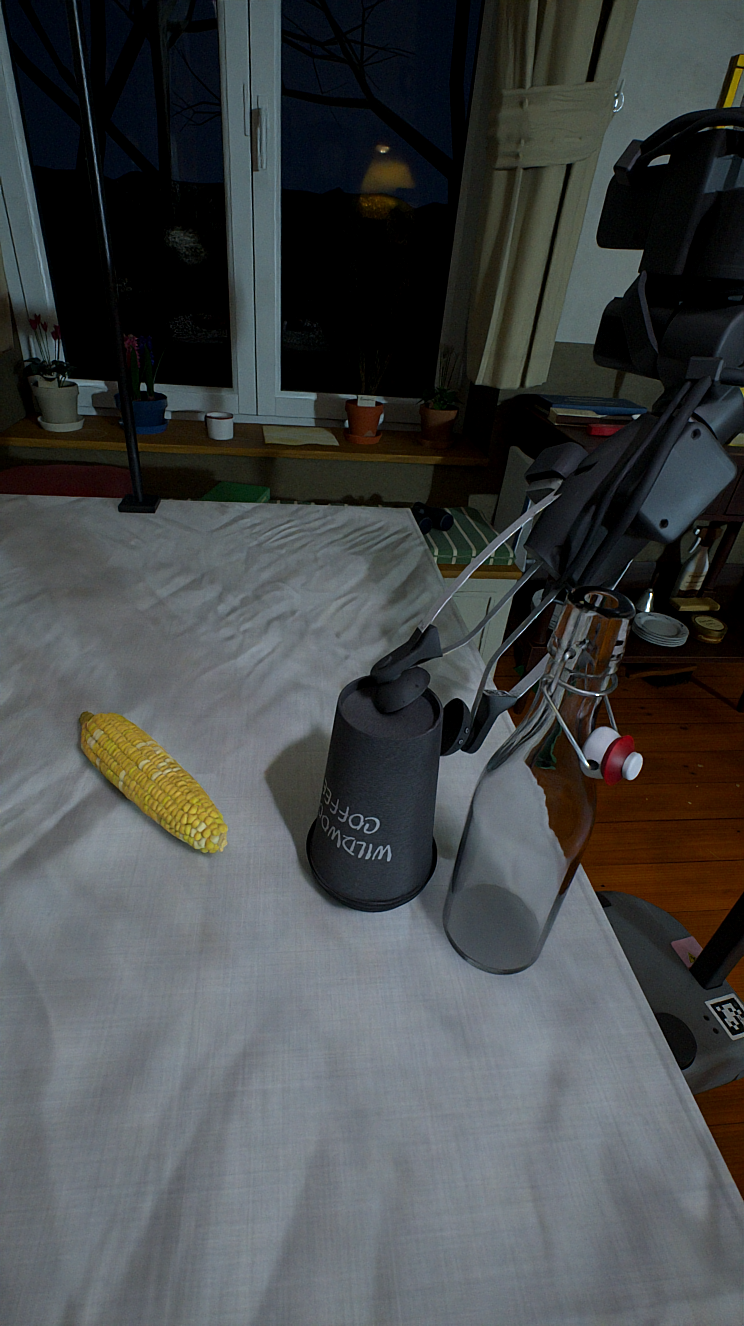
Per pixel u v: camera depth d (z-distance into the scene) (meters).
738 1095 1.014
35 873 0.436
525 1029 0.371
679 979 1.007
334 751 0.381
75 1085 0.330
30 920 0.407
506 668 2.042
